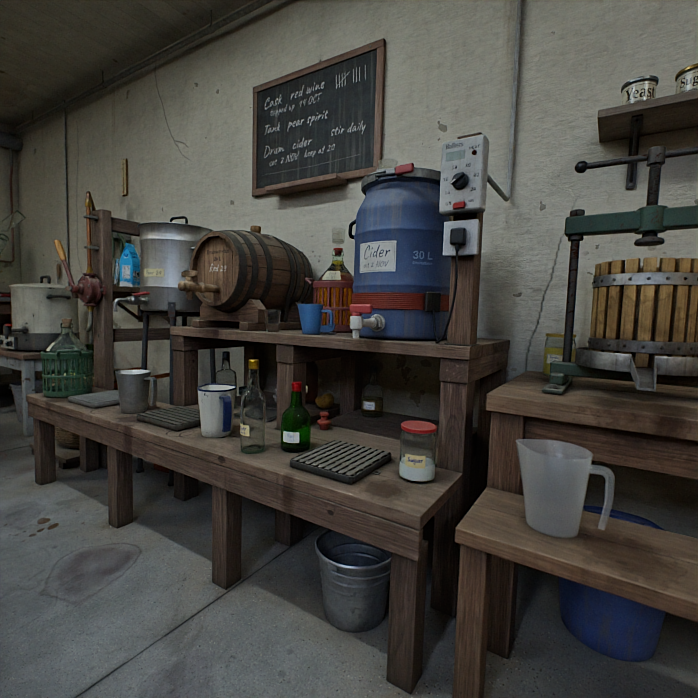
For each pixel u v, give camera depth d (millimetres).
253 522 1547
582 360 972
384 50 1629
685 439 753
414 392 1648
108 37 2311
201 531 1473
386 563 1008
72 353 1741
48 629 1008
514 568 946
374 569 991
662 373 845
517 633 1039
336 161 1773
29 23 2215
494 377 1373
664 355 866
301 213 1910
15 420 2810
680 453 784
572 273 1025
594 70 1269
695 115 1080
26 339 2518
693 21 1140
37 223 3398
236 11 2071
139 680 877
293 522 1399
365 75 1677
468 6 1462
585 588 986
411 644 854
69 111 3024
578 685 896
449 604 1091
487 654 972
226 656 944
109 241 1950
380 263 1174
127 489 1495
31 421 2476
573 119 1306
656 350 867
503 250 1440
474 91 1465
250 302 1527
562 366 1030
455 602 1082
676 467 788
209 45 2186
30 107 3158
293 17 1881
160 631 1012
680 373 839
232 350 2211
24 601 1100
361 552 1185
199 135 2264
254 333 1416
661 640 1030
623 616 944
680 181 1171
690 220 890
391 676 884
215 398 1241
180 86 2330
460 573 789
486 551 740
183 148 2344
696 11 1135
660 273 856
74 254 3089
